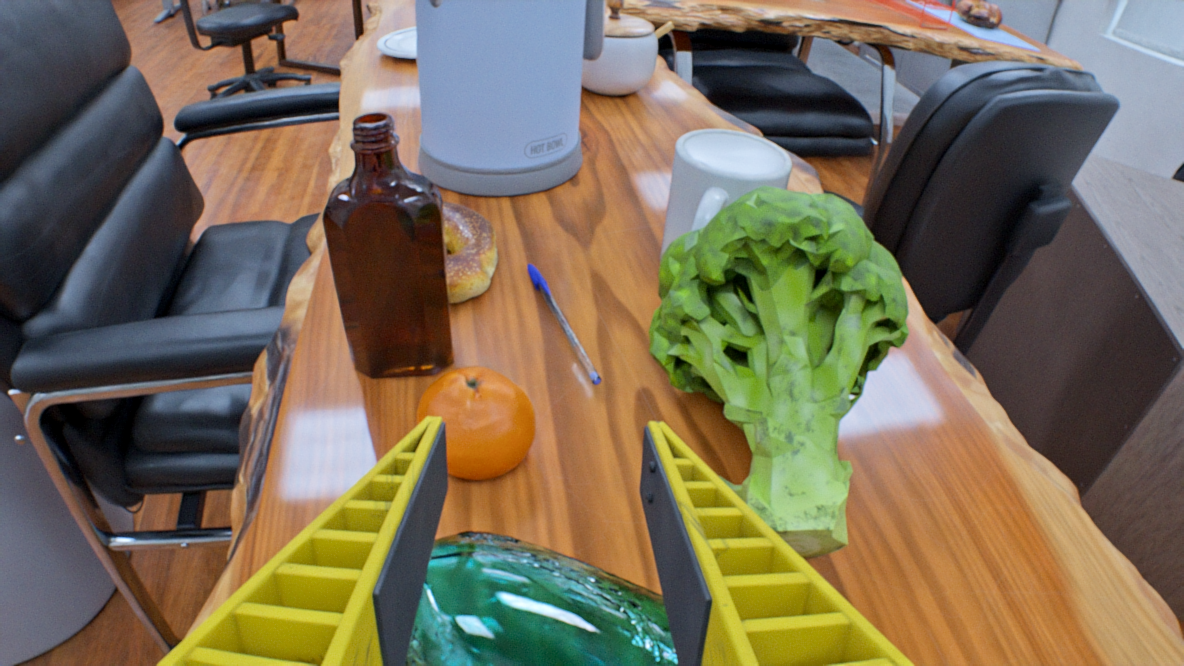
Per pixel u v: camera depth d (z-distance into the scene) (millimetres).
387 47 854
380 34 959
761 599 104
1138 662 258
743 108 1546
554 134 552
